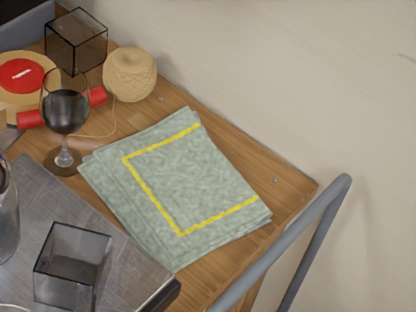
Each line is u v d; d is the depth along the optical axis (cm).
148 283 96.2
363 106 106.3
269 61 113.8
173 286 98.6
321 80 108.9
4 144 114.9
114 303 93.6
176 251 105.4
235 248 109.2
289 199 116.9
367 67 102.0
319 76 108.7
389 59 98.9
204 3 116.2
